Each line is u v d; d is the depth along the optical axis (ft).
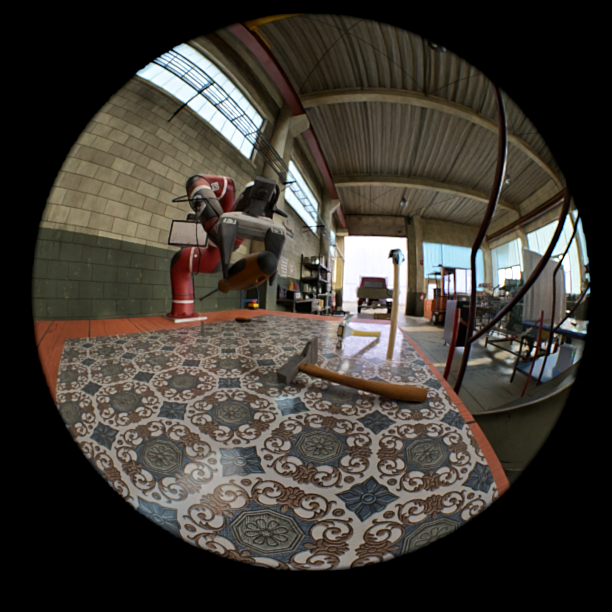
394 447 0.456
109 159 1.088
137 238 2.914
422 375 1.093
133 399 0.443
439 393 0.791
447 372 2.636
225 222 0.687
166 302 4.089
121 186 1.915
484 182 11.862
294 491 0.280
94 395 0.238
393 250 1.471
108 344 0.805
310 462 0.422
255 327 2.714
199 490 0.183
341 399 0.883
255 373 1.150
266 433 0.566
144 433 0.295
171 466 0.223
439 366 6.476
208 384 0.873
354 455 0.449
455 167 12.207
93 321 1.079
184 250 2.383
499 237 18.554
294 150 11.643
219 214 1.353
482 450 0.217
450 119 6.126
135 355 0.883
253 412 0.703
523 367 2.484
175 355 1.151
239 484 0.270
